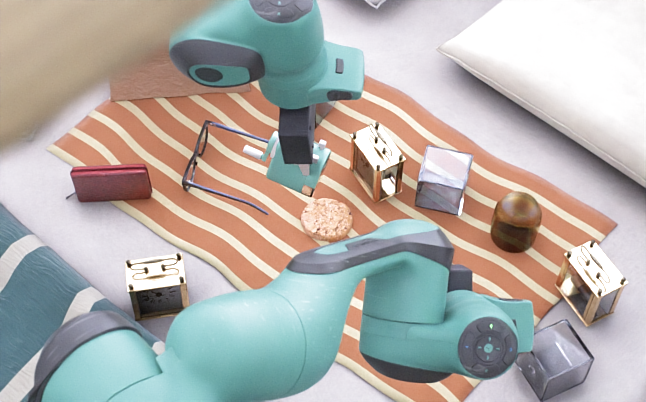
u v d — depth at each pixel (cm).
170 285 179.9
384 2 228.8
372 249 125.9
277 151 162.3
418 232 133.4
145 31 22.2
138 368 107.0
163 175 203.6
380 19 226.1
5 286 189.1
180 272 181.2
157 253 194.5
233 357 106.7
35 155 206.2
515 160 206.5
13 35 20.5
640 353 184.6
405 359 133.0
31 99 21.0
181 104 213.0
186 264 193.3
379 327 133.7
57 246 195.1
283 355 110.8
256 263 193.2
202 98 213.9
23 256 189.6
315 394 179.9
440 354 131.3
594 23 207.5
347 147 207.6
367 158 194.1
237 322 108.0
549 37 206.3
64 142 207.5
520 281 191.7
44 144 207.6
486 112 212.8
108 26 21.6
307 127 145.4
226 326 107.2
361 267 123.9
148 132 209.1
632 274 193.1
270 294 114.6
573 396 180.1
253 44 132.1
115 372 106.2
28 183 202.6
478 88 216.2
